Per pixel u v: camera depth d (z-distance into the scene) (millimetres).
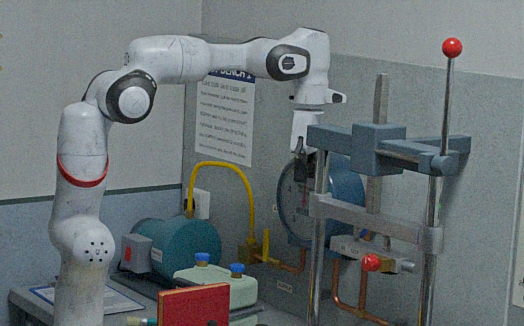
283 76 2492
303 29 2526
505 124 2444
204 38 3367
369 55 2876
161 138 3474
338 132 2423
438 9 2668
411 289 2721
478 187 2521
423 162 2171
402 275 2744
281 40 2509
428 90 2626
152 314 3041
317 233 2538
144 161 3450
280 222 3128
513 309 2465
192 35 3418
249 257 3152
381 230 2345
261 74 2534
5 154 3153
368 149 2326
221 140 3333
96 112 2328
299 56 2492
